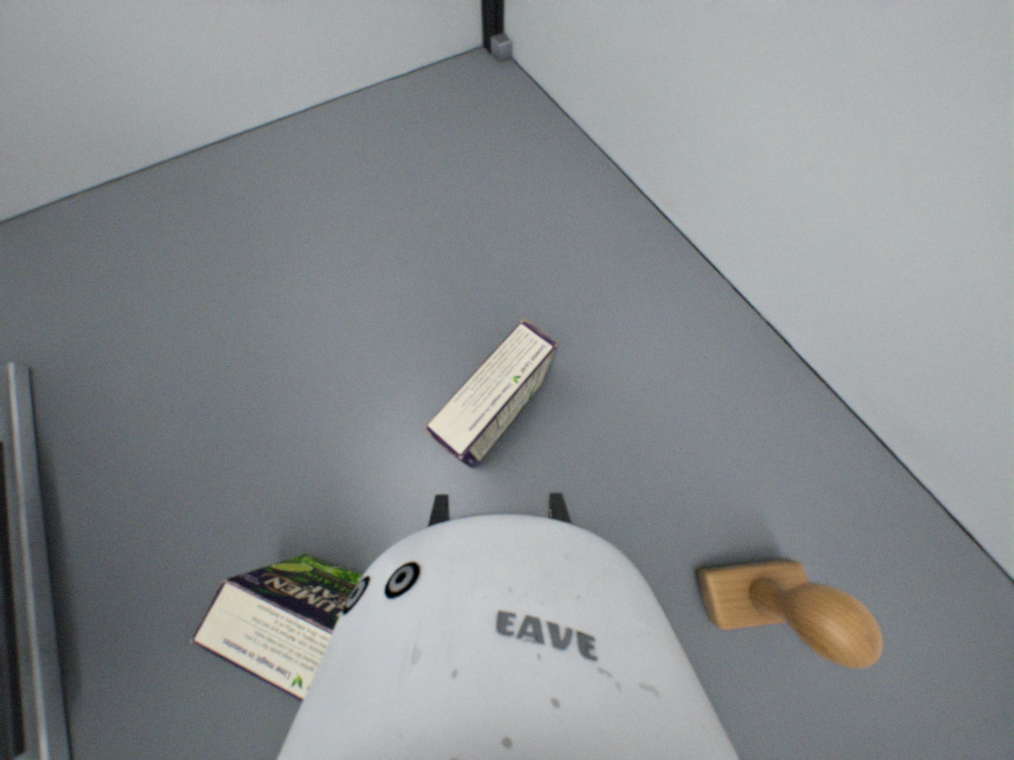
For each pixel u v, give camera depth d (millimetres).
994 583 215
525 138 358
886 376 224
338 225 319
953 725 191
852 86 175
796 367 267
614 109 313
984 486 206
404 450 247
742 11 199
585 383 263
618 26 270
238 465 243
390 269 301
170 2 270
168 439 250
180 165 347
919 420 220
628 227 316
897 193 179
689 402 258
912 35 151
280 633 149
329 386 264
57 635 208
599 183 335
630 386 262
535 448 247
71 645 206
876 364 226
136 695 198
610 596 63
